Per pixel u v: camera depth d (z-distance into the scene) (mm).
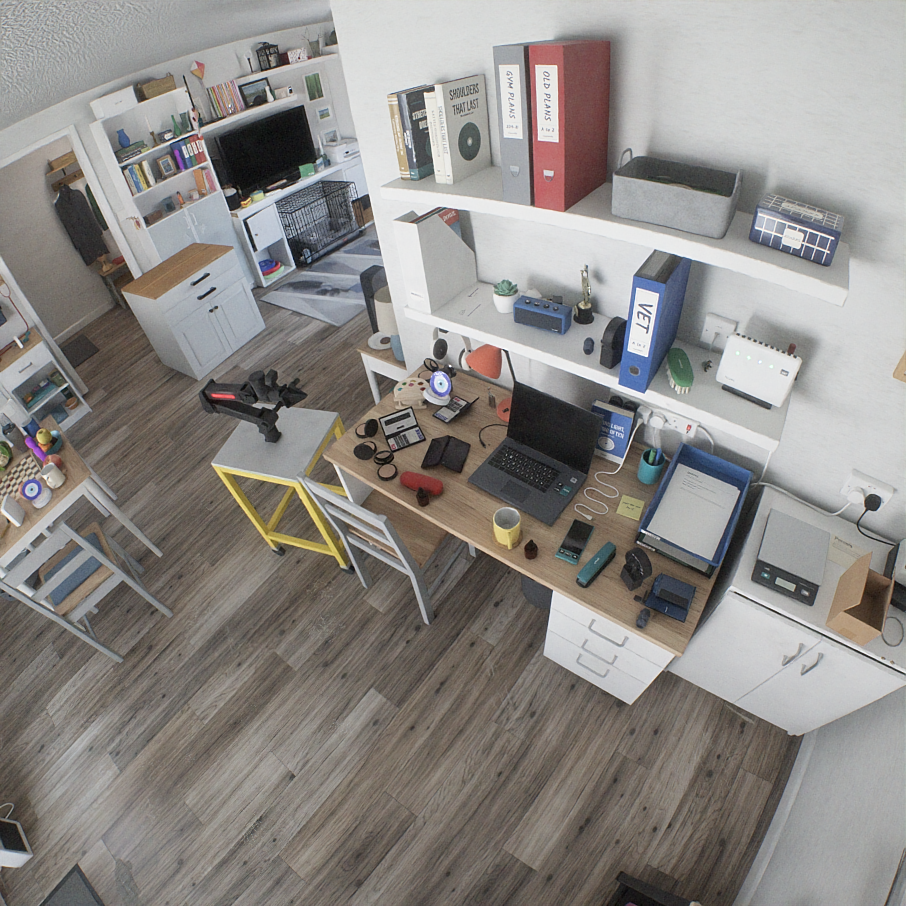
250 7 1503
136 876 1354
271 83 3863
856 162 732
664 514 1378
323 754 1722
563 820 1472
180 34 1647
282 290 4372
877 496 1134
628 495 1532
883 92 603
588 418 1484
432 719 1790
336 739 1762
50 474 1810
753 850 1263
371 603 2172
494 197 1109
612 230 966
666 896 843
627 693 1619
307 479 1591
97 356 4153
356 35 1216
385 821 1531
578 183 1010
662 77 873
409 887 1359
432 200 1204
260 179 4117
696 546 1291
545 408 1575
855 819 888
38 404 3119
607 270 1327
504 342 1411
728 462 1409
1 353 2873
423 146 1224
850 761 1097
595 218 972
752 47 712
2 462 1981
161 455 3026
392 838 1486
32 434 2135
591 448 1526
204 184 3659
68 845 1408
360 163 4861
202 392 1753
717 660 1463
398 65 1226
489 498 1592
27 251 3856
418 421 1873
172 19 1179
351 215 4947
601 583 1340
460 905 1303
